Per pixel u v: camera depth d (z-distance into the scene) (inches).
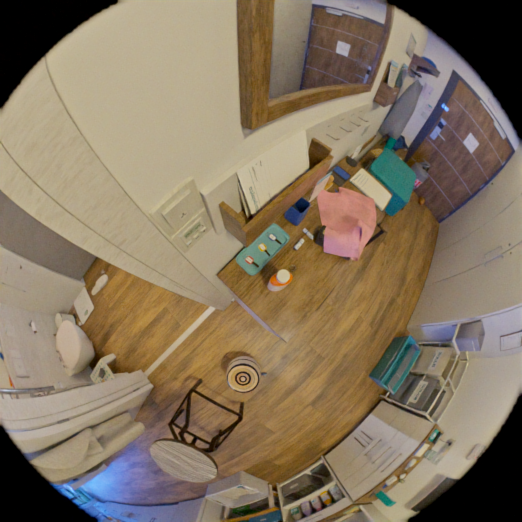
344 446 37.93
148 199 8.97
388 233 64.22
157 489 30.03
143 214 8.99
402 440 21.15
